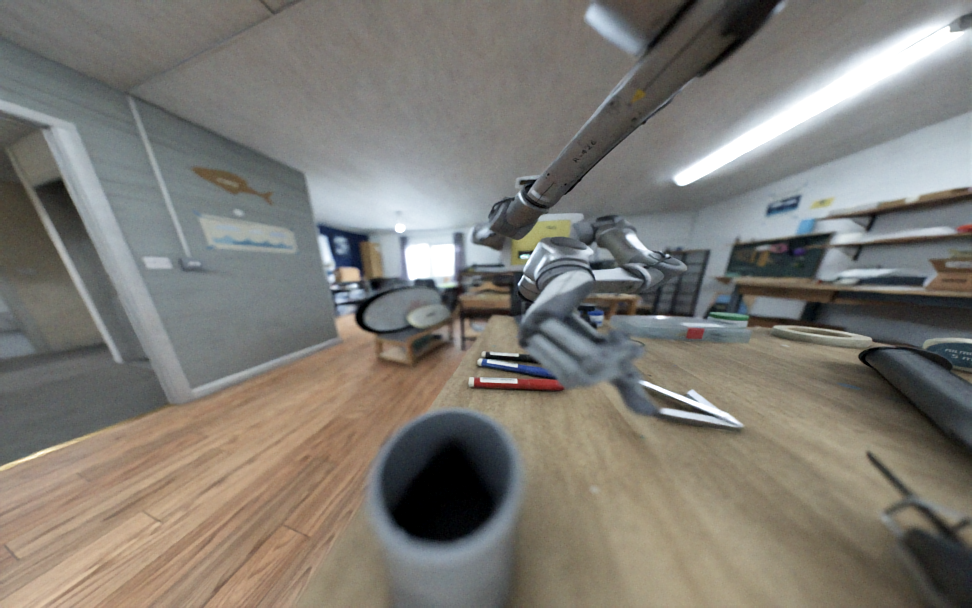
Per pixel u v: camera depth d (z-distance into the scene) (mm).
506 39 836
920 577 102
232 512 682
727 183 2289
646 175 2064
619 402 256
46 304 2166
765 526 131
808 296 1499
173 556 577
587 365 127
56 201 1587
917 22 800
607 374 136
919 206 1386
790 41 860
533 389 280
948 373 237
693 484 157
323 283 2135
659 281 412
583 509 142
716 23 154
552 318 149
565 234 734
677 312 3579
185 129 1237
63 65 908
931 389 220
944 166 1347
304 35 811
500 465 129
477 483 153
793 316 2063
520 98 1122
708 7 150
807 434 203
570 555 119
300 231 1895
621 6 160
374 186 2225
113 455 908
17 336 2822
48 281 2171
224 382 1436
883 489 152
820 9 755
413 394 1330
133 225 1086
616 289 381
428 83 1025
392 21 771
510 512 82
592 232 701
